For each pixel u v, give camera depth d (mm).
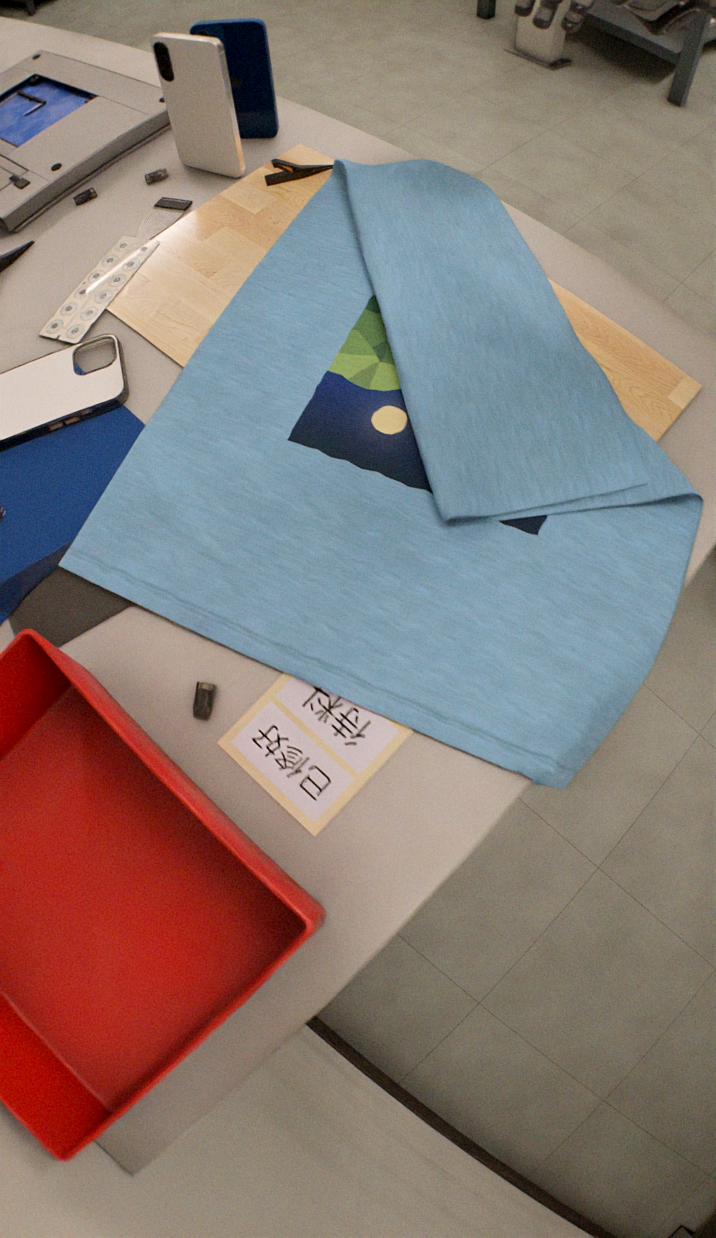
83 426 521
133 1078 380
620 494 487
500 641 461
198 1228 357
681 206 1654
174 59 484
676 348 535
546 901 1157
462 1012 1104
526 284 548
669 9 630
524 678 454
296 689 456
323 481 496
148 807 434
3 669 382
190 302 553
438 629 465
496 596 468
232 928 411
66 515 498
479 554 477
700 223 1634
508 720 446
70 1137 314
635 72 1896
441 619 467
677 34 1703
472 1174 866
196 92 515
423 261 546
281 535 487
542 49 1841
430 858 424
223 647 467
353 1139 713
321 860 426
